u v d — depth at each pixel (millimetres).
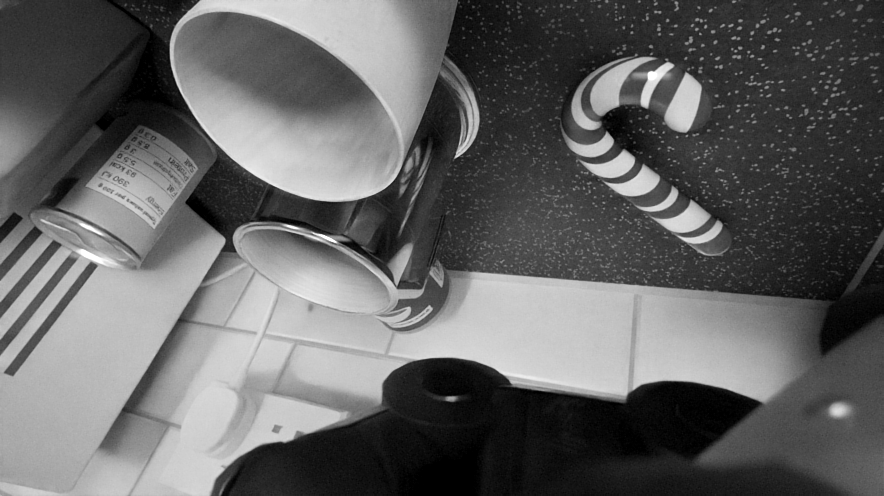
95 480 444
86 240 343
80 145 380
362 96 205
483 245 399
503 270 424
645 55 223
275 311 498
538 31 229
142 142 345
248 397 392
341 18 125
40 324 359
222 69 165
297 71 198
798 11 190
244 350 480
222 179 435
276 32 188
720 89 226
